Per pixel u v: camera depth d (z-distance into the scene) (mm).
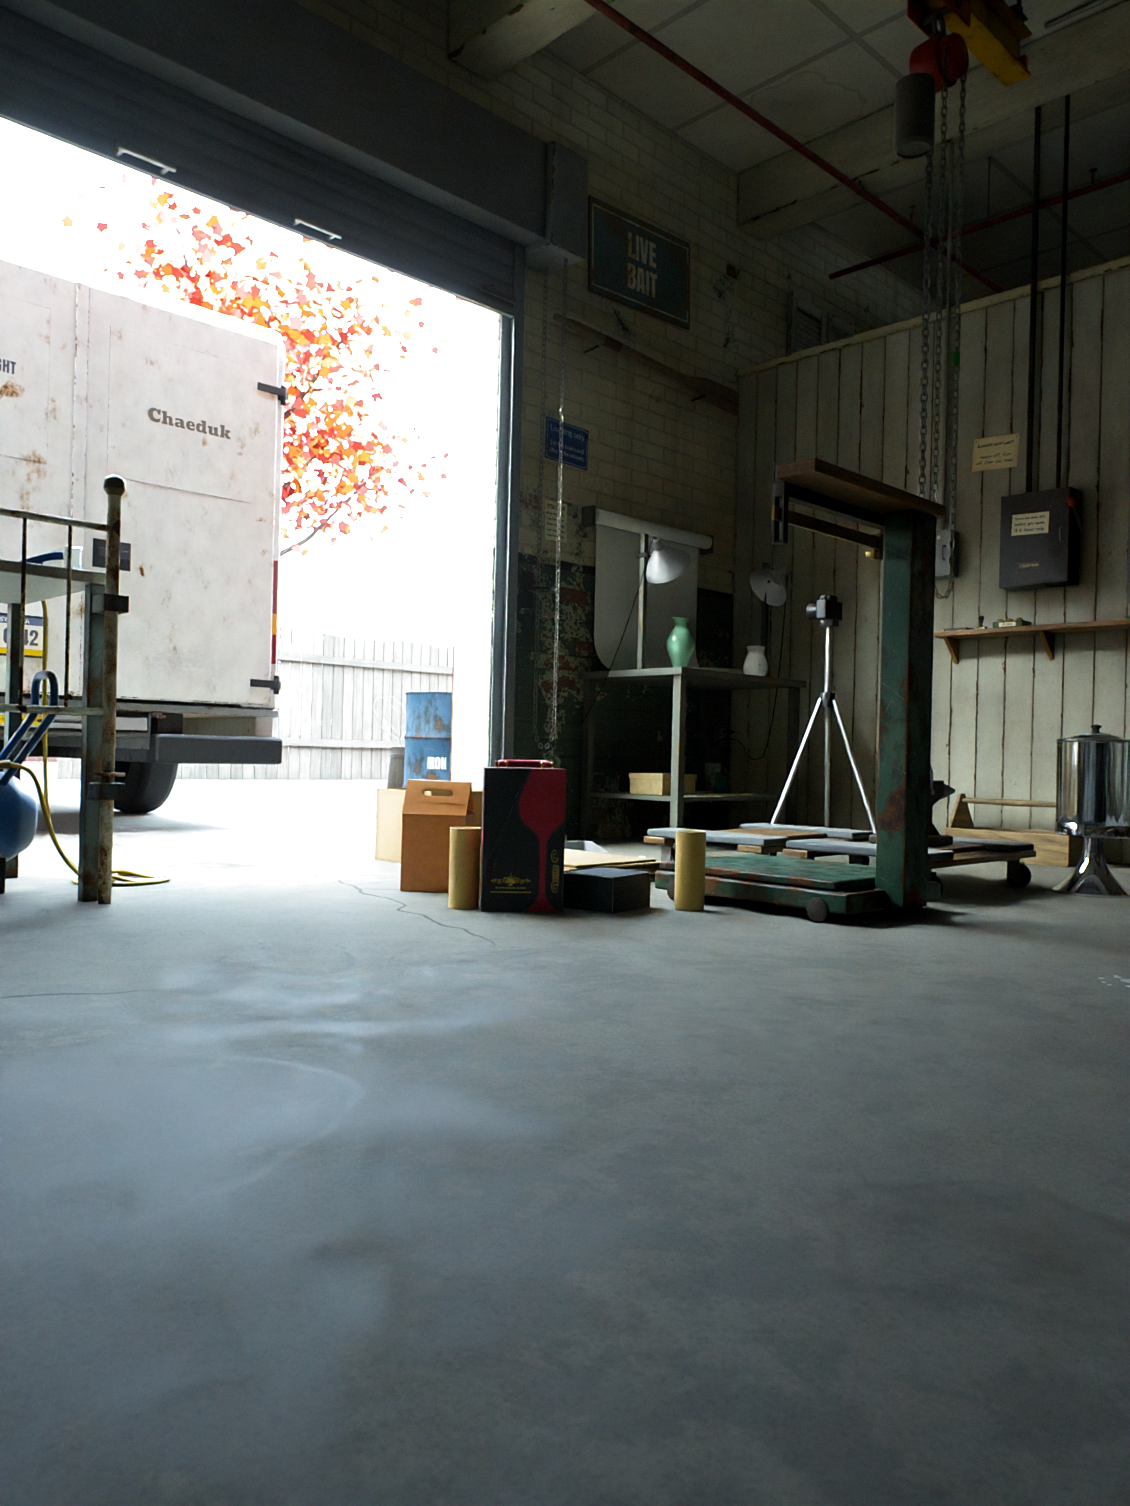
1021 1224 923
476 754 4597
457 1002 1686
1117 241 6269
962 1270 837
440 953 2089
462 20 4251
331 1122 1132
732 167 5584
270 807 6986
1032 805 4382
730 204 5601
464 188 4138
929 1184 1006
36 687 2899
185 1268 809
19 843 2737
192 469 4864
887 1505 570
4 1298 760
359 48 3804
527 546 4668
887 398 5053
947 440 4839
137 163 3380
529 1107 1196
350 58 3780
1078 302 4445
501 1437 619
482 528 4595
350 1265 820
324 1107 1179
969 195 5802
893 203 5904
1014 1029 1601
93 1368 677
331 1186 967
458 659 4695
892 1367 700
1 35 3121
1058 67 4470
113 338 4611
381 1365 688
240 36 3495
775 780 5460
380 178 3997
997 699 4657
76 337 4498
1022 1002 1784
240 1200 933
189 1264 816
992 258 6518
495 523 4541
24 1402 641
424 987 1787
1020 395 4609
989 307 4712
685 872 2741
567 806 4863
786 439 5448
